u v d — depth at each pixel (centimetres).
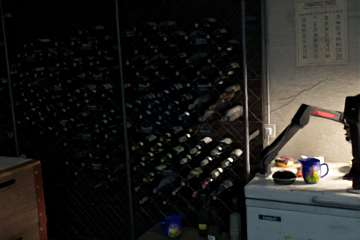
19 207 311.0
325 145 295.8
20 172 310.9
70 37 354.9
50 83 360.4
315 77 291.5
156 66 320.3
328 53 285.2
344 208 230.9
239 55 304.7
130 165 346.2
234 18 301.8
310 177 243.1
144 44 332.9
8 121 382.4
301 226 240.5
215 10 306.5
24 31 371.3
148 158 316.9
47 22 366.0
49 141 385.9
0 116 374.7
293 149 305.2
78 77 346.6
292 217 241.8
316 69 290.4
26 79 353.7
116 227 371.7
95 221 379.5
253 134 297.1
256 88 303.5
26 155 389.3
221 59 290.0
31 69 355.3
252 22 297.2
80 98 348.3
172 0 292.3
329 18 281.7
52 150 382.1
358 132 224.0
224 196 322.9
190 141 330.4
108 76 326.4
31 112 355.9
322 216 235.0
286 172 246.9
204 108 321.5
